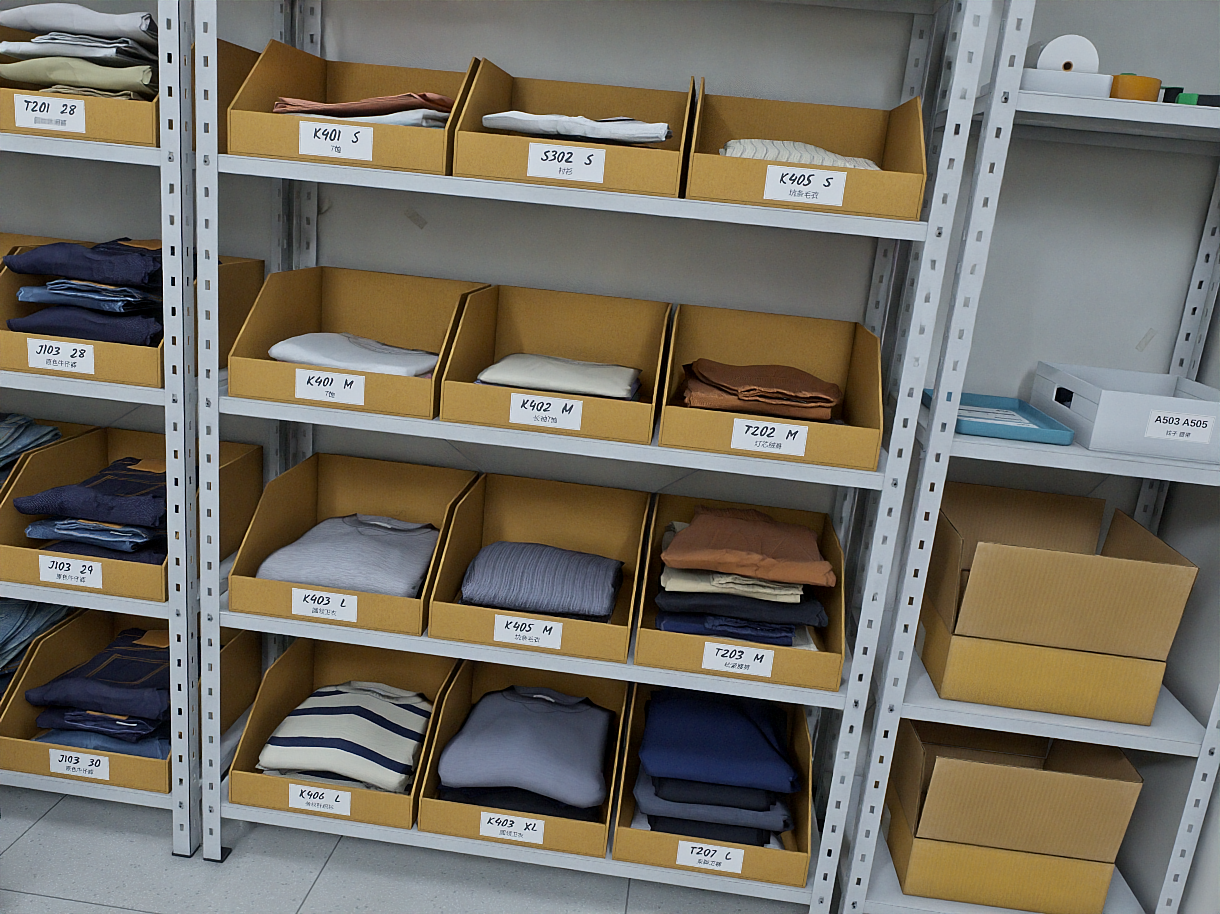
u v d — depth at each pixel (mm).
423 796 1881
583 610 1794
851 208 1531
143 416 2207
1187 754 1685
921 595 1661
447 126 1568
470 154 1569
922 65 1853
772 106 1890
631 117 1920
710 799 1830
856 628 2024
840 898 2012
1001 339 1979
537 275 2042
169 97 1585
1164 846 1851
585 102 1922
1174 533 1950
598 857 1860
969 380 2005
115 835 1989
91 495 1844
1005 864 1805
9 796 2075
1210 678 1764
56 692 1950
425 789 1891
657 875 1849
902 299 1938
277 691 2082
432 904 1884
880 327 1978
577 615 1819
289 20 1943
